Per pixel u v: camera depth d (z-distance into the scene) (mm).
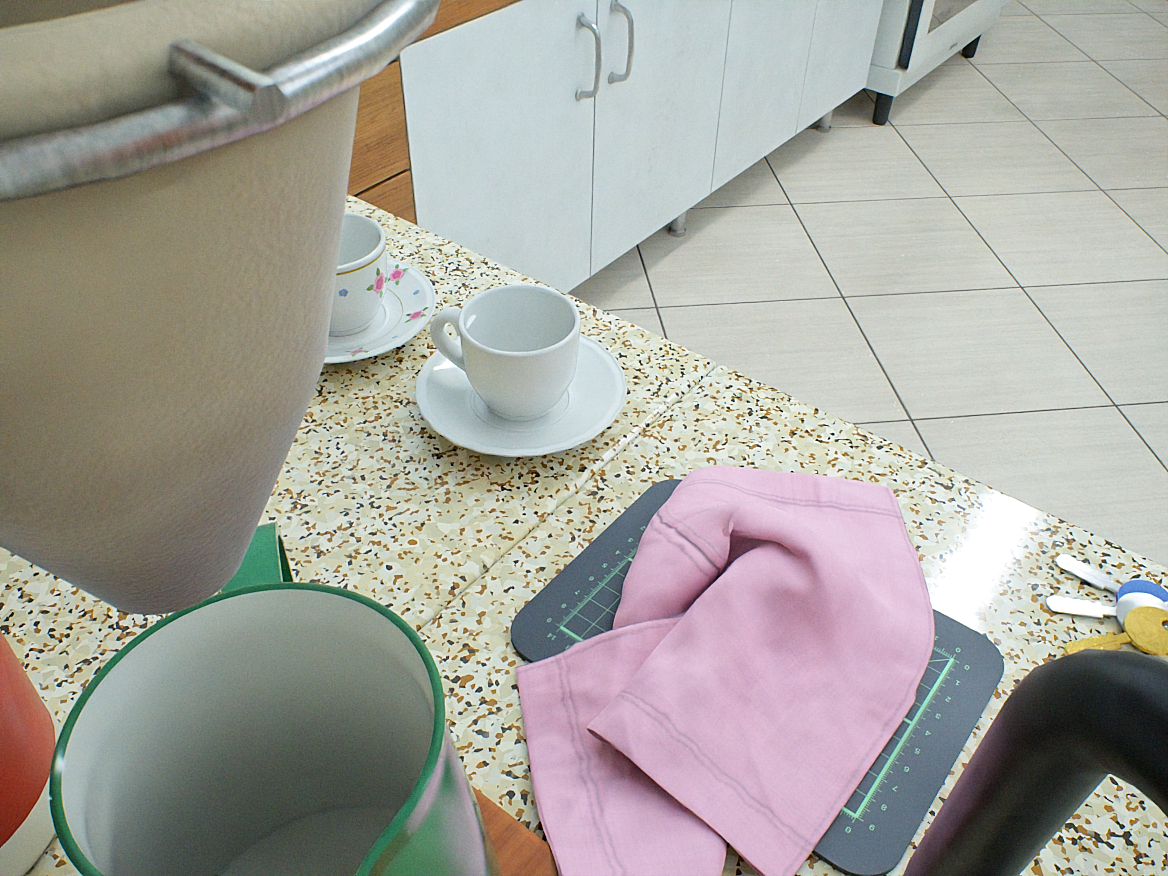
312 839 347
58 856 361
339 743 325
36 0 161
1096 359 2108
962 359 2097
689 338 2129
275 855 343
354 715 309
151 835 288
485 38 1518
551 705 406
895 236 2461
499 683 420
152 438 128
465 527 485
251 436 144
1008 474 1842
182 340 119
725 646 403
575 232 1940
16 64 83
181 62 88
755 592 418
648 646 416
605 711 387
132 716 254
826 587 418
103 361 114
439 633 438
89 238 101
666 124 2039
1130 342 2156
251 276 119
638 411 552
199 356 123
